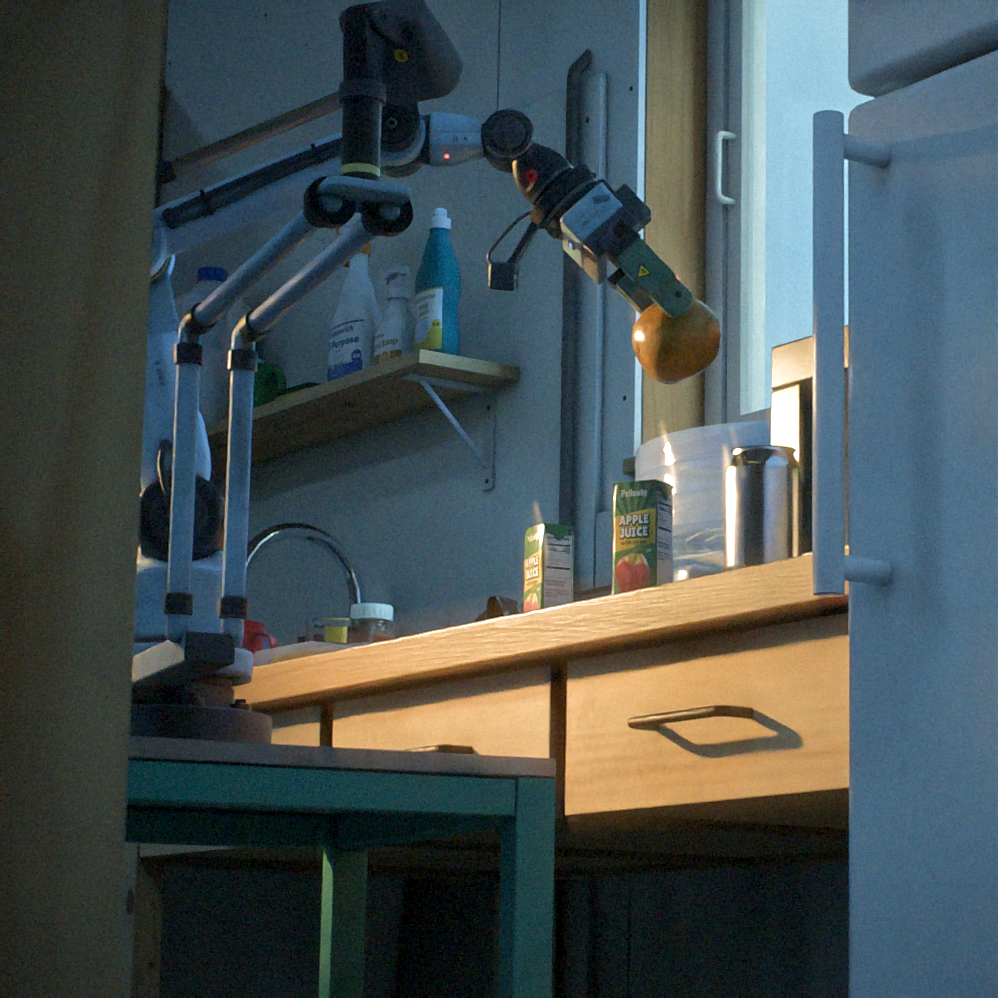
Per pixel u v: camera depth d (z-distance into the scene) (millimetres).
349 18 1997
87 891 421
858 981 1853
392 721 2716
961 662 1809
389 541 3932
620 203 2358
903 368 1890
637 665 2399
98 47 443
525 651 2484
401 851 3039
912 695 1843
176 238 2365
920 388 1874
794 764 2212
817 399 1864
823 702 2192
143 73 447
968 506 1821
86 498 430
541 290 3691
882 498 1892
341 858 2573
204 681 2283
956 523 1828
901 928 1825
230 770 2073
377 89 1984
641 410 3514
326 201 1962
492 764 2166
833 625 2193
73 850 421
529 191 2391
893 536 1878
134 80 446
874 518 1896
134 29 447
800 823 2581
